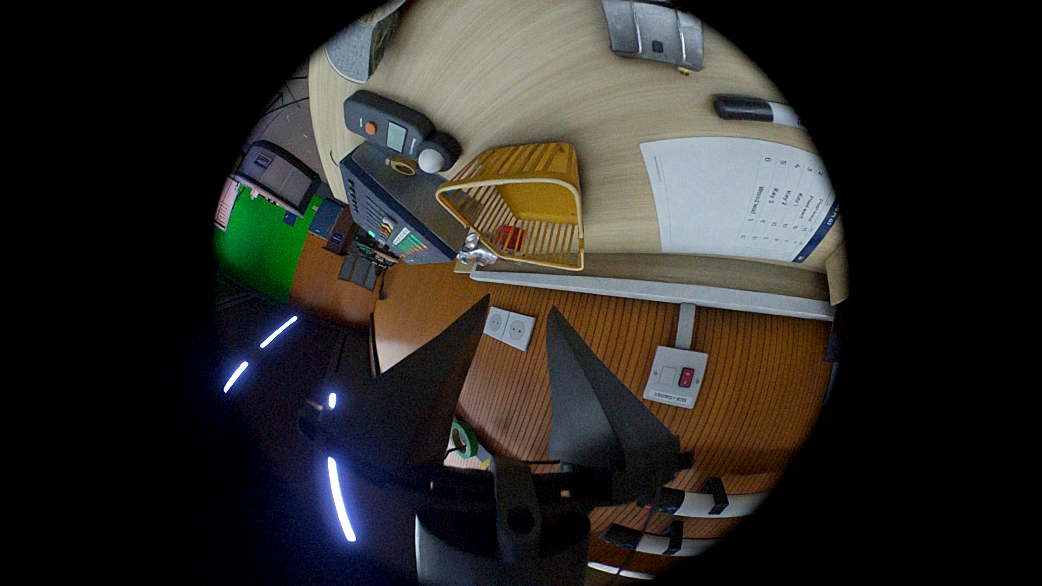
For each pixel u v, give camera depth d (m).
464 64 0.063
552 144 0.140
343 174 0.151
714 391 0.153
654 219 0.196
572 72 0.065
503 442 0.352
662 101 0.060
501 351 0.462
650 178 0.139
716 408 0.138
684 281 0.225
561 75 0.070
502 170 0.196
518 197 0.246
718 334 0.181
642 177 0.144
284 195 0.738
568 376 0.065
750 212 0.088
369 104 0.070
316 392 0.881
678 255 0.241
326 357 1.577
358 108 0.067
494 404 0.414
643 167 0.131
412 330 0.968
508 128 0.134
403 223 0.234
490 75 0.076
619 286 0.282
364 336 3.173
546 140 0.141
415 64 0.052
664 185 0.138
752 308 0.128
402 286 1.549
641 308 0.287
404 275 1.644
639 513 0.105
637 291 0.259
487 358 0.485
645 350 0.259
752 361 0.120
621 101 0.077
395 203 0.211
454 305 0.698
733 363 0.146
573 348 0.066
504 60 0.061
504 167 0.190
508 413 0.379
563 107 0.100
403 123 0.106
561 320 0.083
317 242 2.269
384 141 0.127
